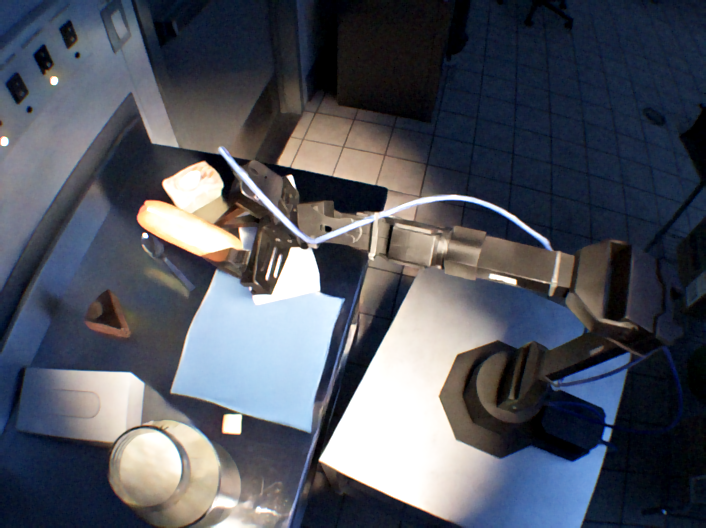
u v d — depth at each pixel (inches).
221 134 71.02
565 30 117.69
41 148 30.28
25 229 30.56
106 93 36.34
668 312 16.25
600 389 32.12
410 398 31.94
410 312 35.28
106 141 38.10
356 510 57.86
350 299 35.47
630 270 16.84
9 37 22.77
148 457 23.25
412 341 34.11
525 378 25.91
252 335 33.79
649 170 90.46
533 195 85.38
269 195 19.49
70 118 32.68
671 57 116.47
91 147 36.23
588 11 125.80
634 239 80.94
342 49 83.98
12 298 30.04
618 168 90.15
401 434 30.65
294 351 33.25
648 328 15.83
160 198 40.10
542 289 18.14
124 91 38.84
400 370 32.98
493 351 33.38
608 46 115.40
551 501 28.04
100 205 37.77
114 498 27.15
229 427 30.25
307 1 80.11
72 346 32.72
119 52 36.16
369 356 69.21
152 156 42.73
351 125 93.50
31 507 26.06
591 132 95.35
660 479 58.47
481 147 91.25
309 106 96.29
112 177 38.56
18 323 29.62
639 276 16.79
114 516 26.49
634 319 15.82
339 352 33.37
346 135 91.97
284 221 16.94
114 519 26.38
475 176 87.27
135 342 33.19
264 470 28.95
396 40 79.46
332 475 35.60
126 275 36.08
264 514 27.43
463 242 19.14
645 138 95.77
